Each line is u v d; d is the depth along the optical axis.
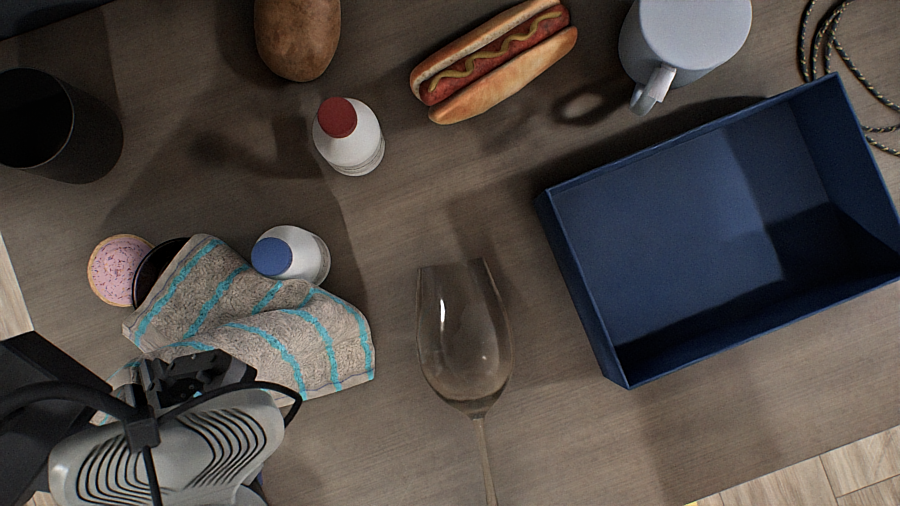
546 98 0.721
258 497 0.359
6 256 1.614
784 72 0.722
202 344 0.535
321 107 0.584
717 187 0.715
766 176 0.716
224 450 0.325
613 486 0.709
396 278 0.715
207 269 0.617
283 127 0.719
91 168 0.682
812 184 0.716
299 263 0.617
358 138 0.621
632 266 0.713
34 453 0.337
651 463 0.710
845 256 0.713
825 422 0.711
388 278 0.715
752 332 0.637
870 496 1.601
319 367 0.703
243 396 0.336
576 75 0.722
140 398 0.478
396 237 0.716
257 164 0.718
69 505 0.306
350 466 0.709
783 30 0.724
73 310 0.713
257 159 0.718
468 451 0.709
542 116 0.720
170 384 0.456
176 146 0.718
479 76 0.682
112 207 0.716
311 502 0.708
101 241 0.715
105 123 0.679
